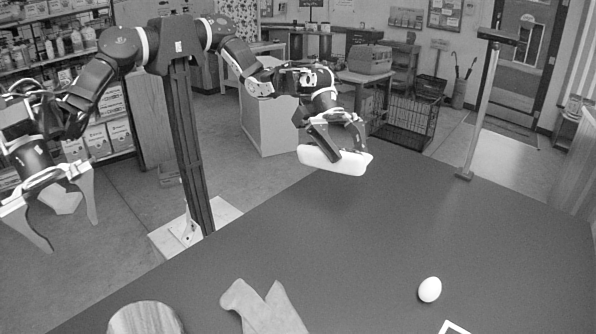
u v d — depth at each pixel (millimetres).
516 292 498
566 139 3065
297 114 664
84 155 2019
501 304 478
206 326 462
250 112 2712
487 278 540
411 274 568
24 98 322
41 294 1192
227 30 757
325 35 3053
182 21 647
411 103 4058
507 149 2849
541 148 2931
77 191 2062
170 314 419
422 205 770
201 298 513
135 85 1992
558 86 2945
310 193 818
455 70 3786
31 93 299
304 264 598
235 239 657
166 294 513
